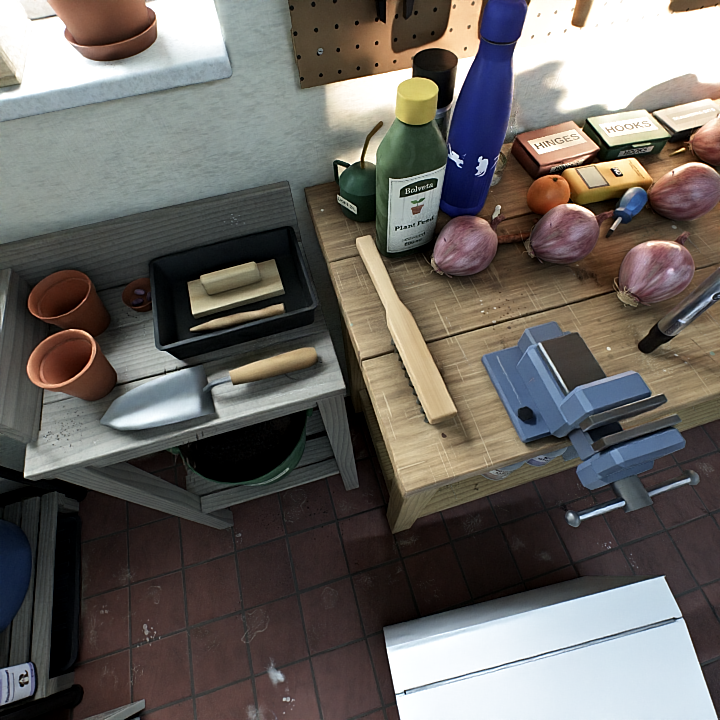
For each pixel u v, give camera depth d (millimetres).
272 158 627
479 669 787
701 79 729
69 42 461
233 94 535
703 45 670
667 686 786
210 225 652
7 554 1024
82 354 597
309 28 475
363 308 545
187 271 688
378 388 489
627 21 575
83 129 519
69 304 651
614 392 369
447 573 1186
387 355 510
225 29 475
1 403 524
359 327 531
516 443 453
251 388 603
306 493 1304
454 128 507
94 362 544
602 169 626
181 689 1071
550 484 1298
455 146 520
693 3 579
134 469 755
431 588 1169
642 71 681
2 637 1021
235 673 1086
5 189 552
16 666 941
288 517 1271
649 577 867
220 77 487
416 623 1039
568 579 1170
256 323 592
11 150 514
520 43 560
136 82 466
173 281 695
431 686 776
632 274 499
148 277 706
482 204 597
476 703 771
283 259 717
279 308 637
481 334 521
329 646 1109
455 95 625
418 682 780
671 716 773
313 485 1315
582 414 372
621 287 519
